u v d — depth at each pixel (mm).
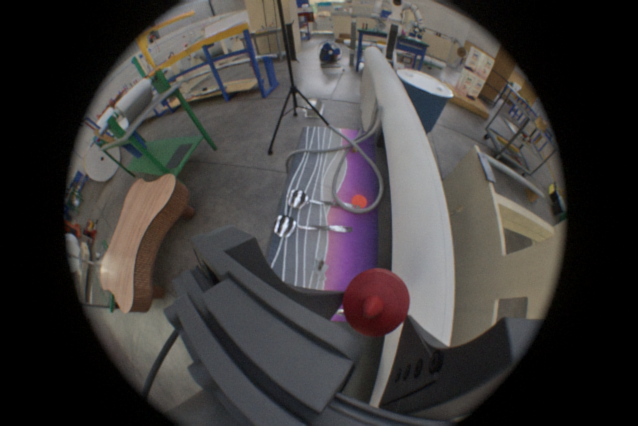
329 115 1597
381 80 556
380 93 535
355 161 539
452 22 2462
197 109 2101
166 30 3042
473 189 562
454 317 483
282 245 434
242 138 1539
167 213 857
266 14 1975
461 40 3126
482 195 495
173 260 1031
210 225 1140
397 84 503
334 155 555
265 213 1150
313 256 417
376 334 88
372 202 471
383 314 86
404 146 363
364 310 69
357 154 552
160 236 873
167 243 1096
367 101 836
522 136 823
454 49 2642
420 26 913
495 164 1042
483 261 428
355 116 1572
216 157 1457
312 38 4340
